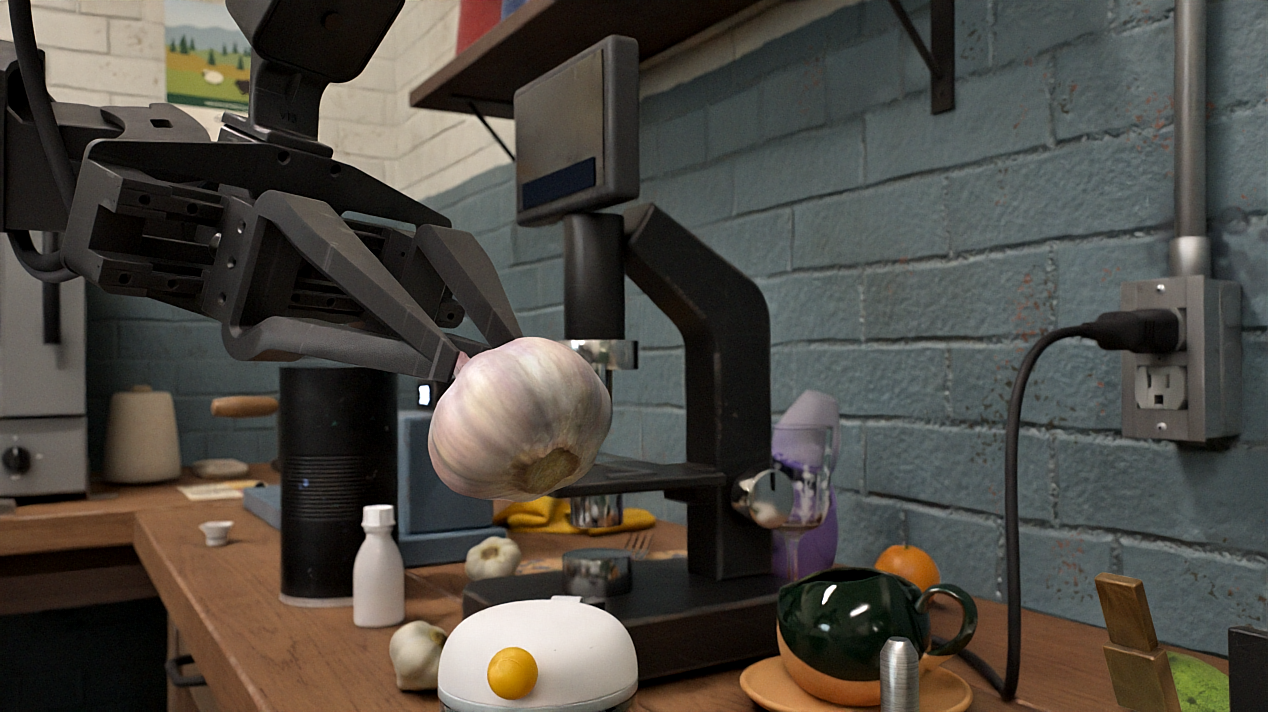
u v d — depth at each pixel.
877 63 0.978
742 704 0.600
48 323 1.465
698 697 0.613
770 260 1.123
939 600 0.861
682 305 0.716
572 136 0.663
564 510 1.289
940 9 0.905
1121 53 0.759
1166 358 0.679
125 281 0.311
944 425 0.907
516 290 1.730
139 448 1.739
